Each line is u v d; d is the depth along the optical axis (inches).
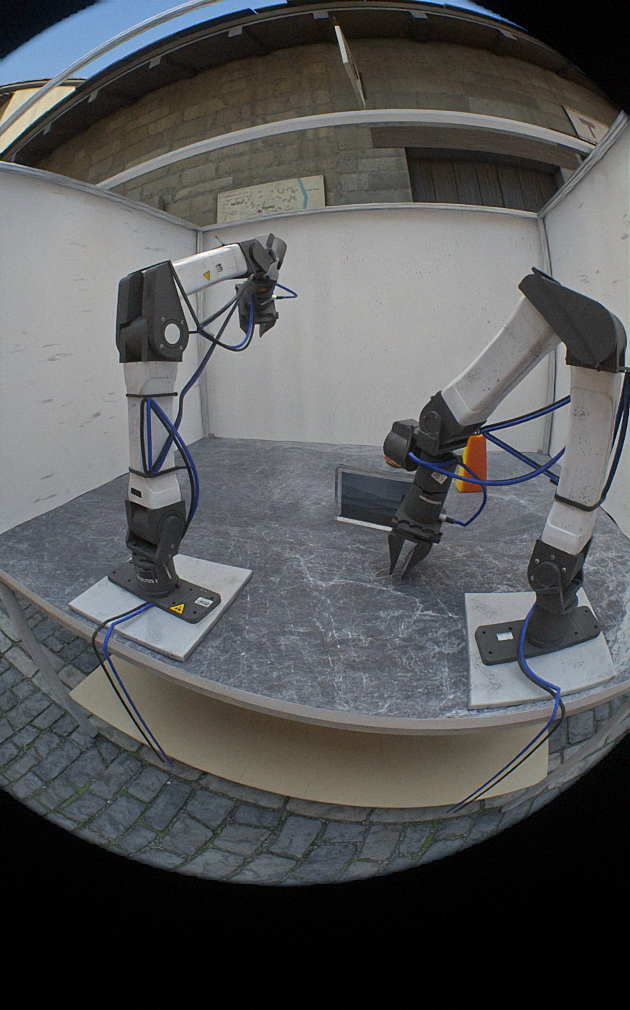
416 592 20.03
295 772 22.04
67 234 30.62
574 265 30.28
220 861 11.22
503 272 41.67
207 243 54.94
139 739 24.44
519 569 20.21
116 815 15.72
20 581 19.42
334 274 49.76
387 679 13.55
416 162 59.47
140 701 30.10
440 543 25.39
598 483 10.62
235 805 21.98
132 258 41.31
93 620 17.00
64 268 31.36
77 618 17.11
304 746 25.45
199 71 62.43
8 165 19.45
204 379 58.97
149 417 17.58
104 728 30.97
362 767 21.93
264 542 27.44
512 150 46.85
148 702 30.18
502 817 10.37
